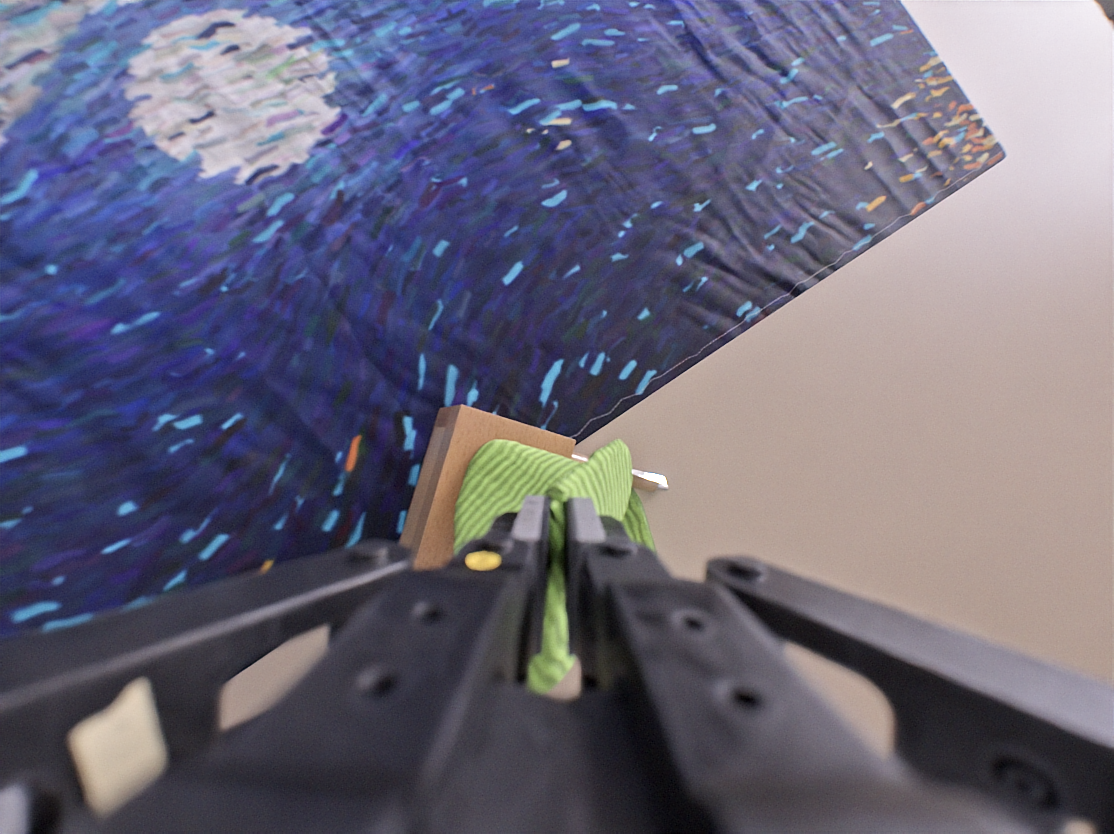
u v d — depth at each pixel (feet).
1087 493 1.038
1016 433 1.027
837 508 0.919
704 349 0.915
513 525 0.304
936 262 1.058
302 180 0.821
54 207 0.742
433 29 0.912
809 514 0.906
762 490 0.895
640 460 0.860
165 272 0.758
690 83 1.005
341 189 0.831
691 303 0.925
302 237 0.805
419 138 0.873
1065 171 1.179
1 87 0.751
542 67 0.944
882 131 1.084
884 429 0.966
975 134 1.138
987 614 0.945
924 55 1.146
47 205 0.741
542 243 0.886
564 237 0.896
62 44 0.781
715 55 1.028
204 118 0.806
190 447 0.726
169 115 0.796
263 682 0.700
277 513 0.735
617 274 0.905
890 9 1.149
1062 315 1.104
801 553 0.890
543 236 0.889
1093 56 1.267
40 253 0.729
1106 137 1.227
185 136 0.796
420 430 0.793
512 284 0.863
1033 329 1.081
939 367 1.016
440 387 0.811
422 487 0.692
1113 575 1.017
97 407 0.712
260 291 0.780
